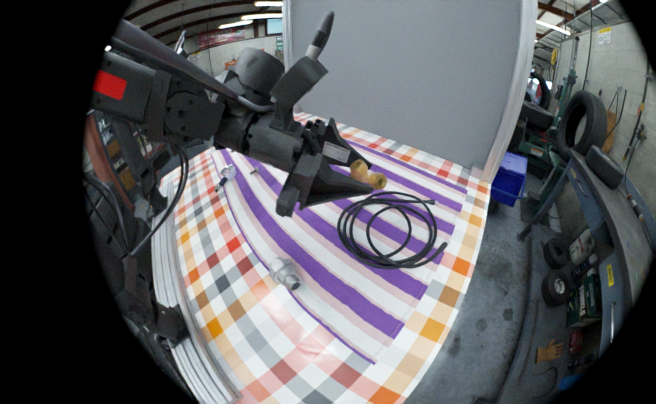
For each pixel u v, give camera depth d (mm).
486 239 1207
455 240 326
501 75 351
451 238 331
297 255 287
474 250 302
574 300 373
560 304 418
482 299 811
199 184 410
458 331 667
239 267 241
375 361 148
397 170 520
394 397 96
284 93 130
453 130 515
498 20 277
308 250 300
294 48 752
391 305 225
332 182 169
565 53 1403
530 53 250
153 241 171
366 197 426
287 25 663
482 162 499
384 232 345
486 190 453
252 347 129
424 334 181
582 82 1035
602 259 386
